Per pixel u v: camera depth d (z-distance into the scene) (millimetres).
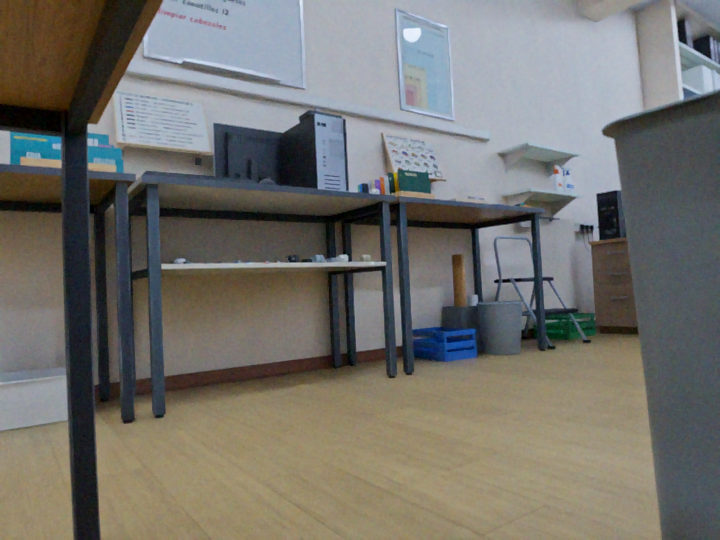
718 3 5313
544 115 4347
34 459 1434
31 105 842
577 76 4686
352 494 1105
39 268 2181
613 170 4951
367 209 2669
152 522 1002
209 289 2607
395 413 1810
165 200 2260
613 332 4047
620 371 2388
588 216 4645
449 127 3616
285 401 2095
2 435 1711
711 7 5393
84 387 865
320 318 2971
